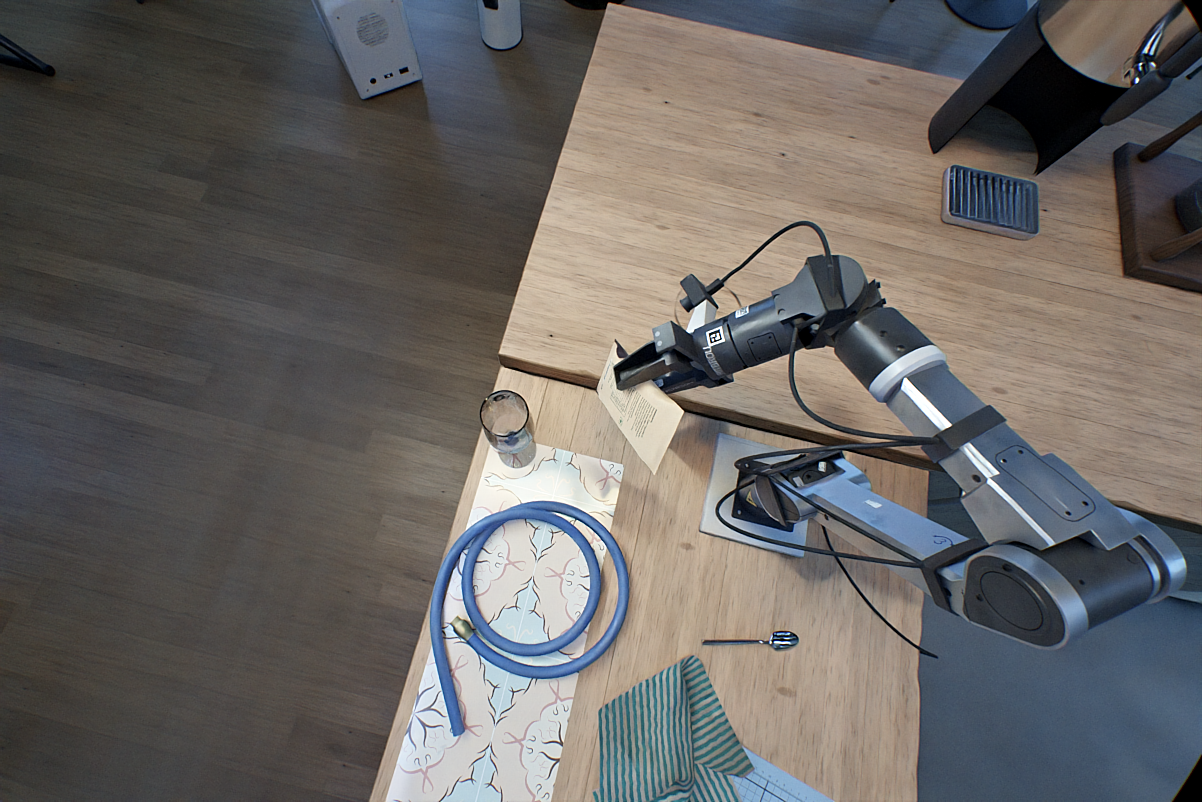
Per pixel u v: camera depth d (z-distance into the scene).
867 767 0.639
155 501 1.520
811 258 0.423
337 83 2.005
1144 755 1.432
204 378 1.636
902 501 0.739
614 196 0.811
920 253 0.806
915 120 0.885
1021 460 0.328
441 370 1.678
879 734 0.650
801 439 0.824
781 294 0.439
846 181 0.840
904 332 0.382
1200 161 0.848
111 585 1.449
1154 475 0.715
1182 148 0.893
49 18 2.039
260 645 1.421
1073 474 0.318
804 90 0.894
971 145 0.874
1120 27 0.601
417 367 1.678
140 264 1.743
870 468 0.752
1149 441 0.729
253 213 1.820
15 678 1.372
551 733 0.633
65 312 1.681
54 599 1.432
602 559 0.697
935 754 1.413
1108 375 0.757
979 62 2.185
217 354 1.661
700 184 0.825
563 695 0.646
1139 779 1.413
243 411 1.611
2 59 1.920
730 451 0.735
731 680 0.661
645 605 0.684
